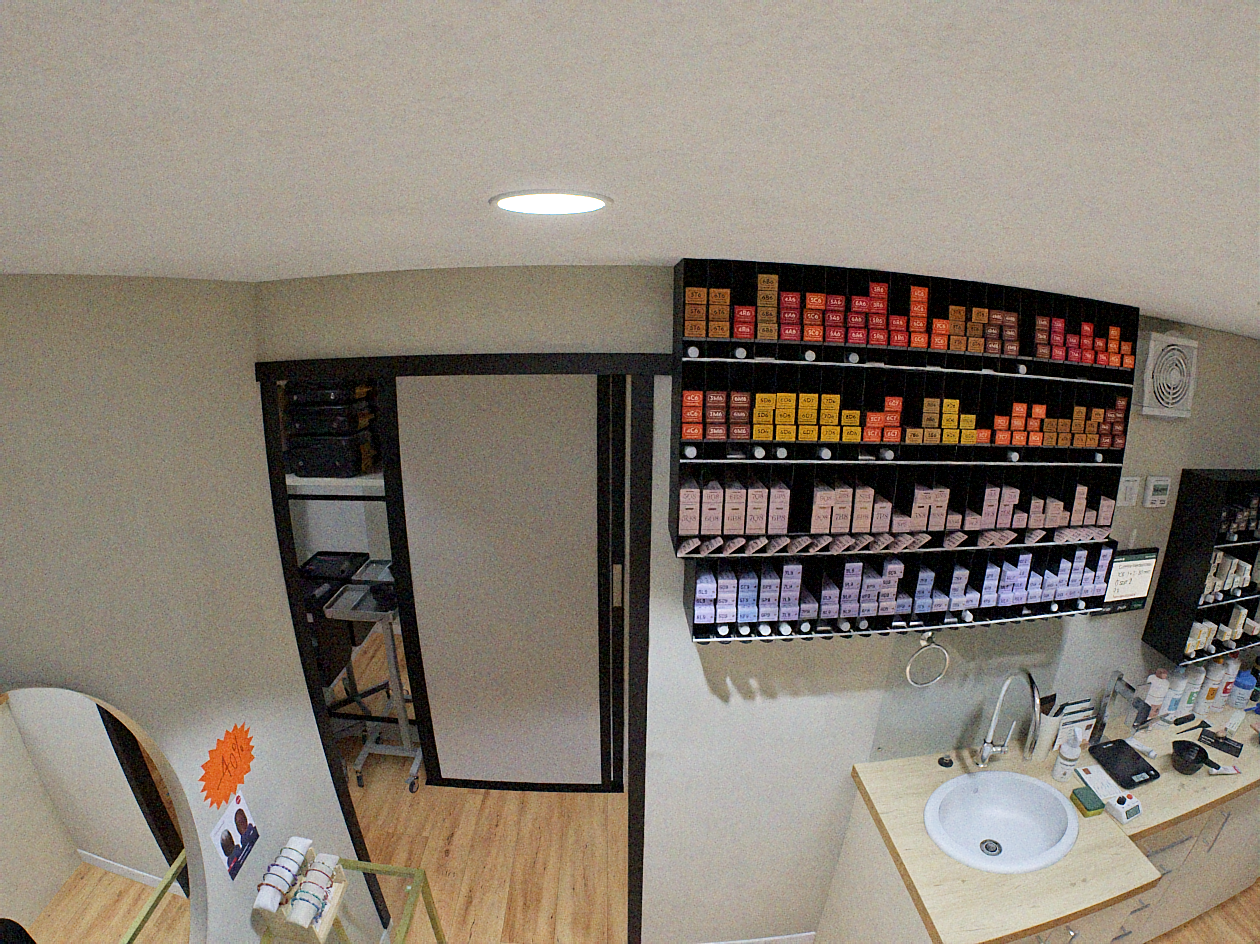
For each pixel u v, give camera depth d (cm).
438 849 221.6
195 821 90.1
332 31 18.6
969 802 144.3
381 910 170.0
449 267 122.7
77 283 67.6
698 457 120.5
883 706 153.7
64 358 66.7
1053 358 114.6
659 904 169.4
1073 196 37.7
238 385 118.1
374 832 225.9
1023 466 125.7
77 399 70.2
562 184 49.6
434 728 254.4
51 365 64.1
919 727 156.4
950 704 155.2
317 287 122.5
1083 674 156.6
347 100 26.2
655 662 146.9
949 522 123.4
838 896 163.3
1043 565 127.9
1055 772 139.8
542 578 238.9
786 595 125.0
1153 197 32.7
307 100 25.3
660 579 141.6
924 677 152.2
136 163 28.8
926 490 120.1
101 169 27.9
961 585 127.1
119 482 80.8
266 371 124.9
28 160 22.3
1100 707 152.0
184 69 18.6
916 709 154.7
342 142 33.1
